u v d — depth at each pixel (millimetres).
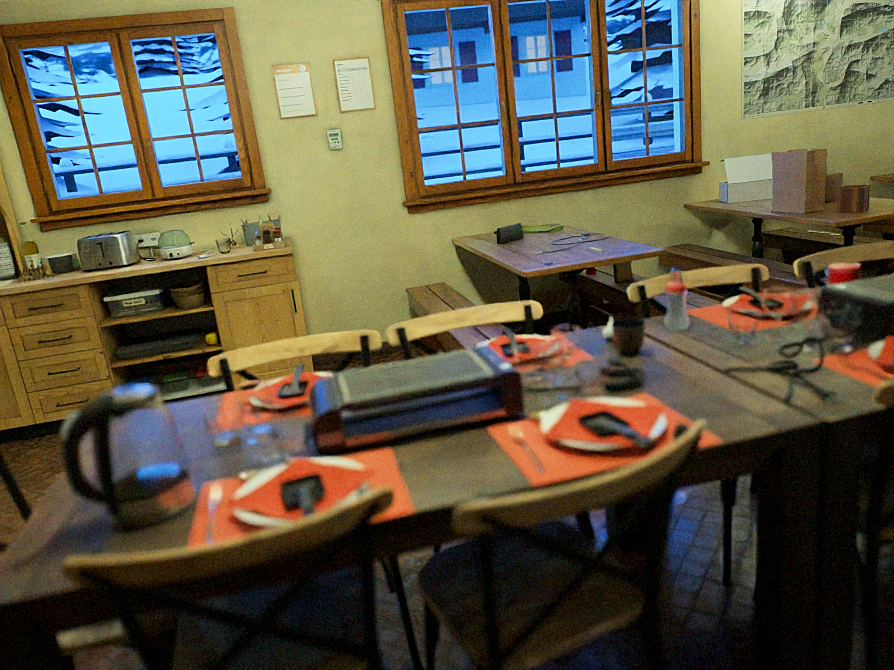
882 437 1448
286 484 1384
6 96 4014
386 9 4360
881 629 1893
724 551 2126
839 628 1573
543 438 1495
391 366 1723
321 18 4316
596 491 1119
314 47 4347
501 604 1462
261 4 4222
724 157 5161
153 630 1528
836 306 1934
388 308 4862
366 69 4436
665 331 2126
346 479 1375
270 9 4240
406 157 4609
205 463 1572
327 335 2193
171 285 4222
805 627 1551
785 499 1449
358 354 4886
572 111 4801
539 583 1515
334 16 4330
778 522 1478
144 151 4262
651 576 1413
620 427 1421
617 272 4196
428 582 1564
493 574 1183
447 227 4816
